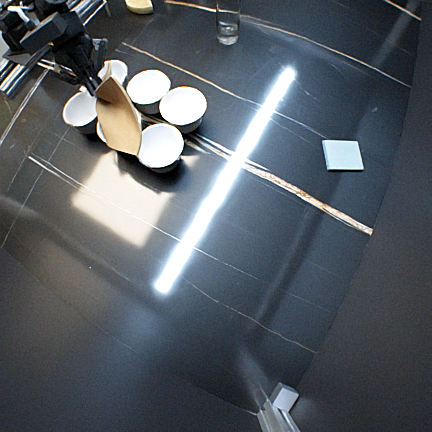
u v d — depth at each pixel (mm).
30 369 244
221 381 491
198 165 601
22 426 158
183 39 697
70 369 301
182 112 620
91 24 729
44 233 566
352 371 349
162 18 724
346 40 703
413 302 305
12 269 487
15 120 644
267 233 563
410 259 363
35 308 403
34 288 482
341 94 649
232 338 513
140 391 354
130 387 349
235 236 563
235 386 488
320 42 697
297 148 610
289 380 488
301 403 424
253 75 661
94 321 521
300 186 587
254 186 588
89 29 723
